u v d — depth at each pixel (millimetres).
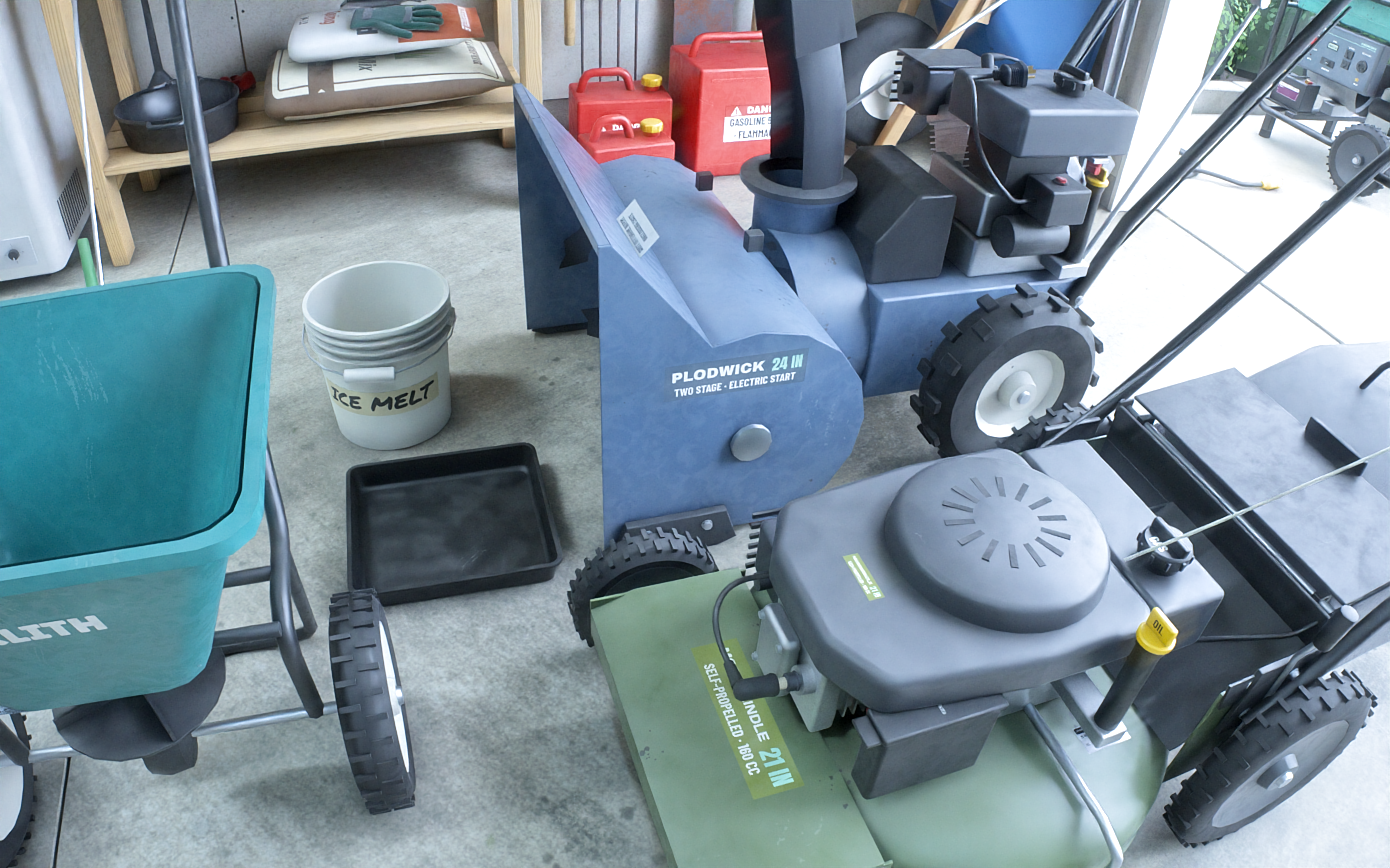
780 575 903
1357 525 973
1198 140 1392
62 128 1948
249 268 862
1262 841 1027
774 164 1554
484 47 2321
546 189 1642
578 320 1833
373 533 1380
